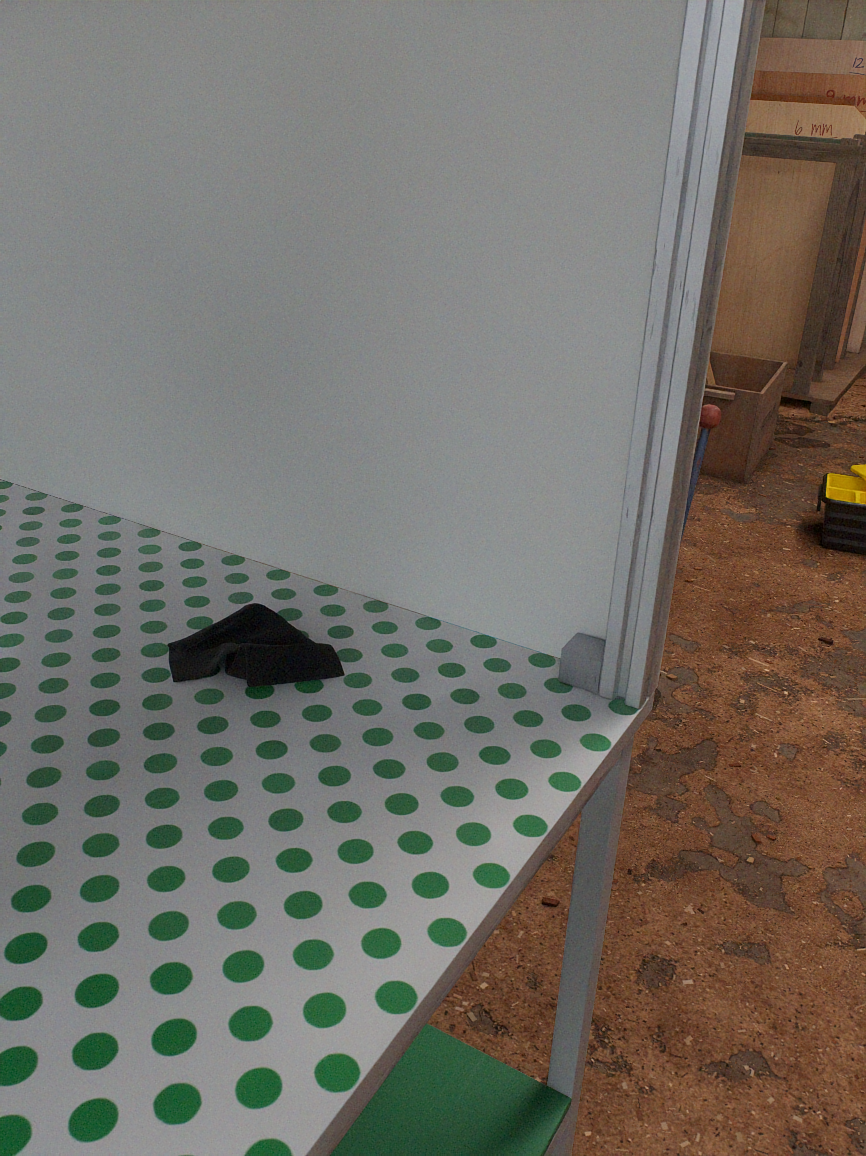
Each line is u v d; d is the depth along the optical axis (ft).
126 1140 1.829
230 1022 2.052
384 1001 2.107
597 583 3.110
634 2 2.455
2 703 2.981
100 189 3.522
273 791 2.675
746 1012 5.121
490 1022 5.024
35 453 4.235
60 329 3.882
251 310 3.387
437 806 2.642
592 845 3.329
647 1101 4.676
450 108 2.784
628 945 5.476
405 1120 3.741
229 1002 2.094
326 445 3.441
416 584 3.469
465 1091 3.851
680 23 2.422
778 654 8.125
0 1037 2.006
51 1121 1.857
